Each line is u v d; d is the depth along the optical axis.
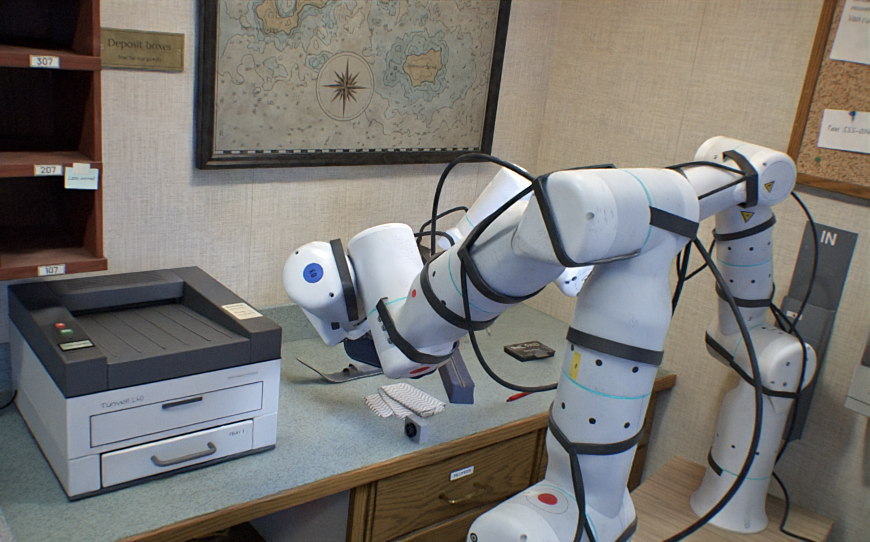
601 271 0.886
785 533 1.669
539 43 2.249
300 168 1.902
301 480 1.429
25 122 1.501
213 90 1.684
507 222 0.892
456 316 0.992
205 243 1.811
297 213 1.935
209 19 1.629
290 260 1.135
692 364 2.041
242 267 1.888
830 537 1.806
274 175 1.866
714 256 1.960
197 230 1.790
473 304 0.968
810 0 1.717
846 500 1.768
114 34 1.552
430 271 1.017
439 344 1.066
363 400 1.749
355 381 1.835
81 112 1.384
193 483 1.385
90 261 1.396
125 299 1.557
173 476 1.398
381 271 1.120
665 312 0.868
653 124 2.057
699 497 1.727
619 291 0.864
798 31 1.743
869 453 1.719
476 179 2.260
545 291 2.416
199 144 1.707
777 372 1.547
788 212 1.803
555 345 2.180
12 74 1.464
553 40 2.278
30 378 1.421
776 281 1.842
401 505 1.608
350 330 1.283
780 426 1.618
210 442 1.414
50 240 1.477
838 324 1.742
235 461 1.465
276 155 1.823
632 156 2.118
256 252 1.899
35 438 1.446
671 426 2.111
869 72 1.626
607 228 0.787
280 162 1.828
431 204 2.186
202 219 1.789
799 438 1.834
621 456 0.914
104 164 1.622
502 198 1.368
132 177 1.665
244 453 1.475
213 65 1.668
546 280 0.909
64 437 1.270
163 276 1.632
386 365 1.104
